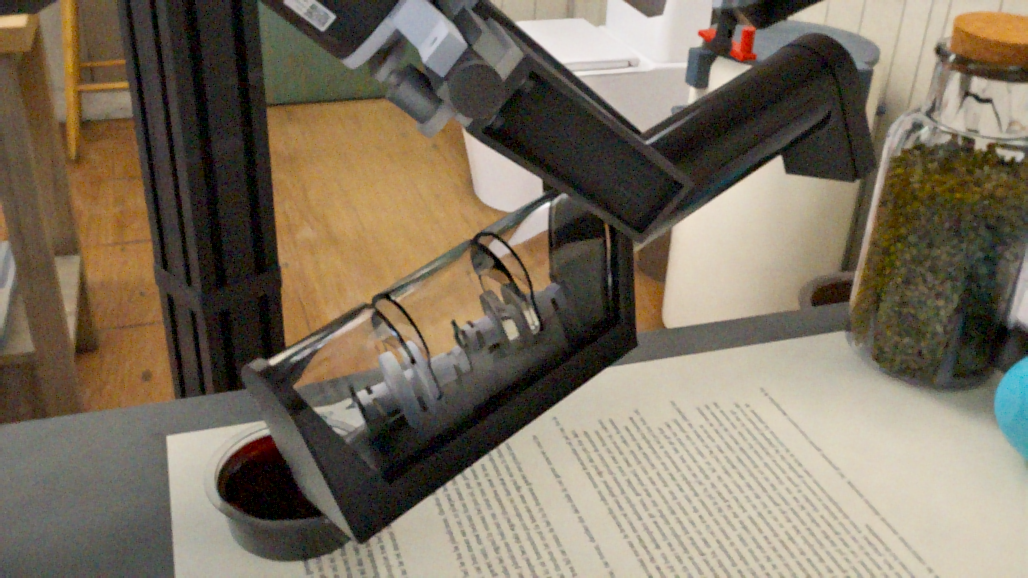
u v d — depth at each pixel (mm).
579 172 313
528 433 480
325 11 288
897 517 439
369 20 289
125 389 1928
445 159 2992
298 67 3298
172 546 408
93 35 3055
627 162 320
